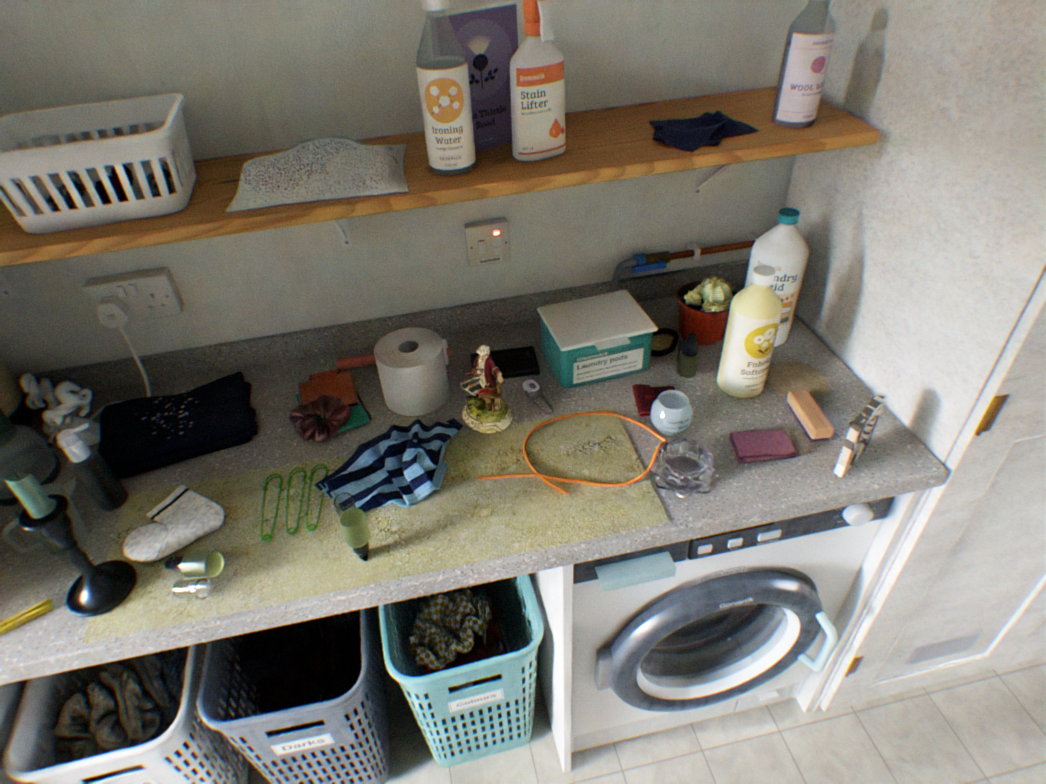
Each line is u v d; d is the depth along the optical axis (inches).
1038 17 31.93
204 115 43.35
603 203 53.06
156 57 40.83
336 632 66.56
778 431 44.98
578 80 46.78
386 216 50.09
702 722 65.34
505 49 40.32
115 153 35.15
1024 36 32.78
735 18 46.33
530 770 62.90
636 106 47.96
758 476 42.84
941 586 52.77
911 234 42.26
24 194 41.82
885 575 50.84
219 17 40.21
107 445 45.85
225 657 55.22
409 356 47.30
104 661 36.92
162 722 56.78
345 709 50.63
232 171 42.77
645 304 58.65
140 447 45.36
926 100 39.30
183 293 50.60
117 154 35.21
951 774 60.60
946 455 42.59
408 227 50.99
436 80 36.57
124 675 53.49
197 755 52.18
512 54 40.70
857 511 45.42
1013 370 37.23
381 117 45.65
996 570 53.01
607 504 41.71
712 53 47.50
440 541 40.26
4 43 38.85
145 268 48.81
